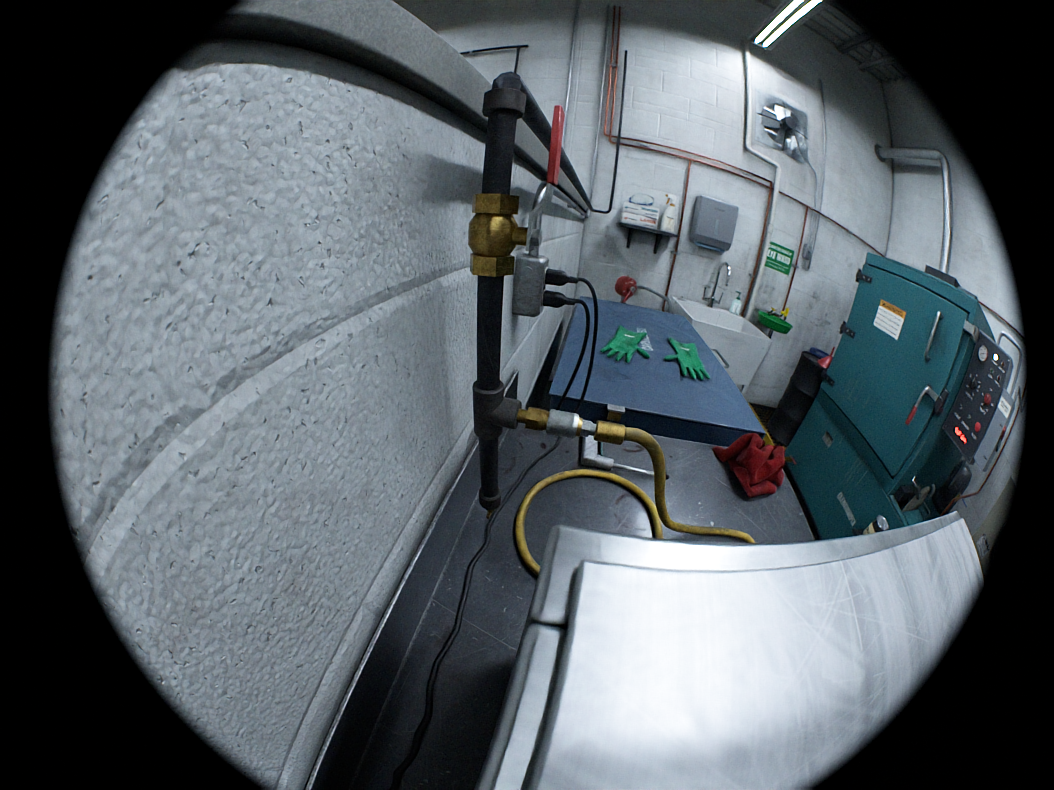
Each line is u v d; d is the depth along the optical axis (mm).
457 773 102
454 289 270
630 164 1611
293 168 75
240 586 68
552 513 435
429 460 284
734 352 1535
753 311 1911
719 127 1281
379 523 201
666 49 1009
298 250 97
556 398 680
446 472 335
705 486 493
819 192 1246
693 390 745
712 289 1923
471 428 403
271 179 67
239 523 77
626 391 708
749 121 1136
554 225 744
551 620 56
